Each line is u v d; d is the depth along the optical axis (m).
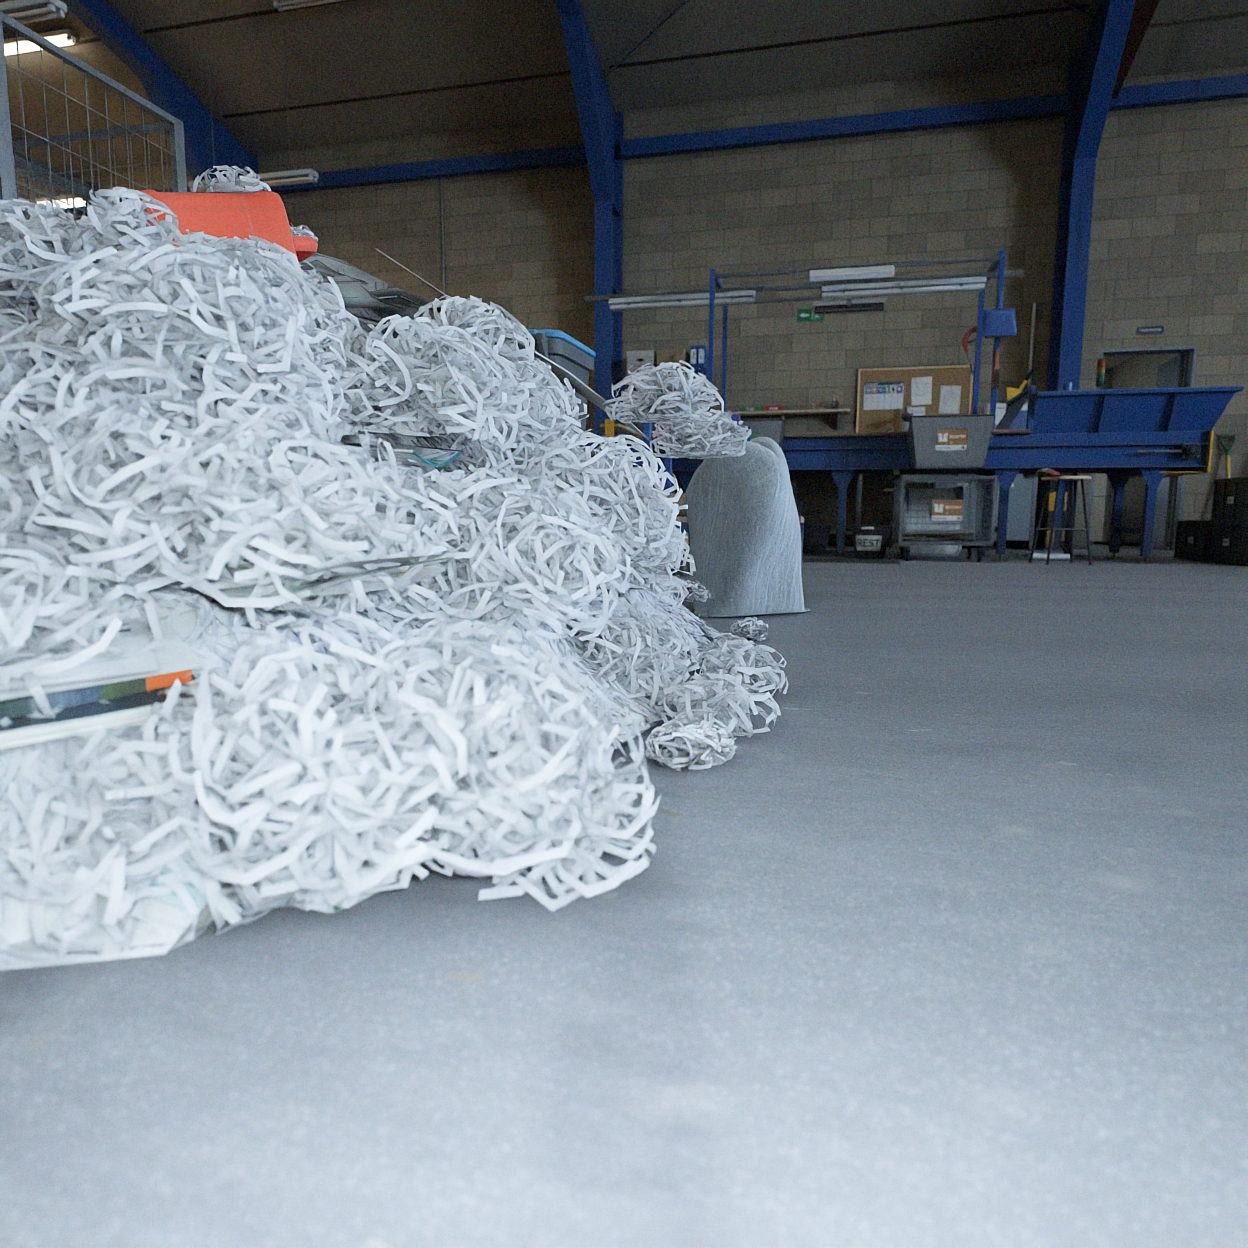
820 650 2.024
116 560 0.741
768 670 1.440
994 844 0.823
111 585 0.843
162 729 0.654
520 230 10.167
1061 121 8.648
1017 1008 0.547
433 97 9.702
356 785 0.627
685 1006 0.547
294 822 0.614
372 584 0.840
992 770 1.065
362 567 0.808
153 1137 0.429
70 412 0.775
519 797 0.644
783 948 0.622
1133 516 10.601
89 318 0.885
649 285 9.872
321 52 9.169
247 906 0.659
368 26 8.783
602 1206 0.388
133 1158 0.415
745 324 9.662
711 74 9.079
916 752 1.145
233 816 0.594
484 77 9.351
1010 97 8.733
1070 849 0.811
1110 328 8.770
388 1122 0.441
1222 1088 0.471
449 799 0.664
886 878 0.744
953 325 9.131
